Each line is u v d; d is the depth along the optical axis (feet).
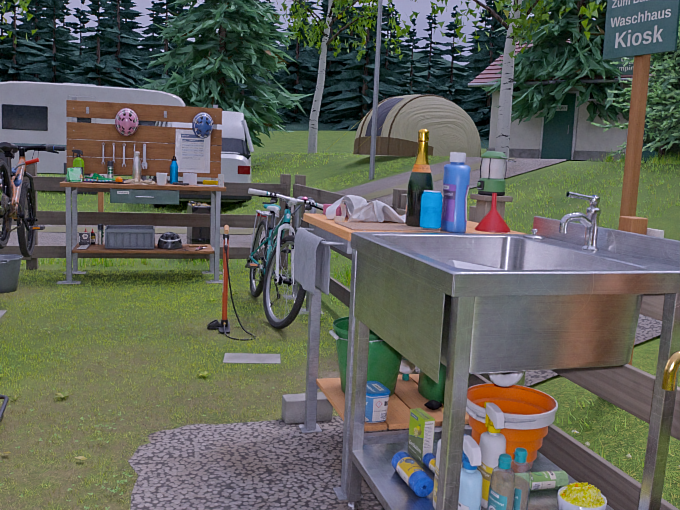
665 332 4.981
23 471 7.202
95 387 9.914
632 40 15.159
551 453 7.296
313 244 7.072
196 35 71.111
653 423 5.088
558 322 4.741
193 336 12.970
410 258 5.009
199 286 17.865
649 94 25.546
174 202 17.943
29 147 14.144
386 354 7.804
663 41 14.413
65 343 12.066
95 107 18.388
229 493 6.986
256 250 16.386
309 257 7.201
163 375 10.493
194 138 19.238
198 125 18.867
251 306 15.794
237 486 7.146
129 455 7.749
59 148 14.249
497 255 6.800
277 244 14.056
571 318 4.765
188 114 19.101
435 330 4.613
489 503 5.234
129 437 8.241
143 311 14.786
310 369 8.606
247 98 73.237
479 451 4.984
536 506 5.692
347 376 6.920
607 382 6.407
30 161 13.155
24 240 13.988
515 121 67.292
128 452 7.825
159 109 18.863
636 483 6.023
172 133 19.057
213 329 13.562
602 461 6.472
